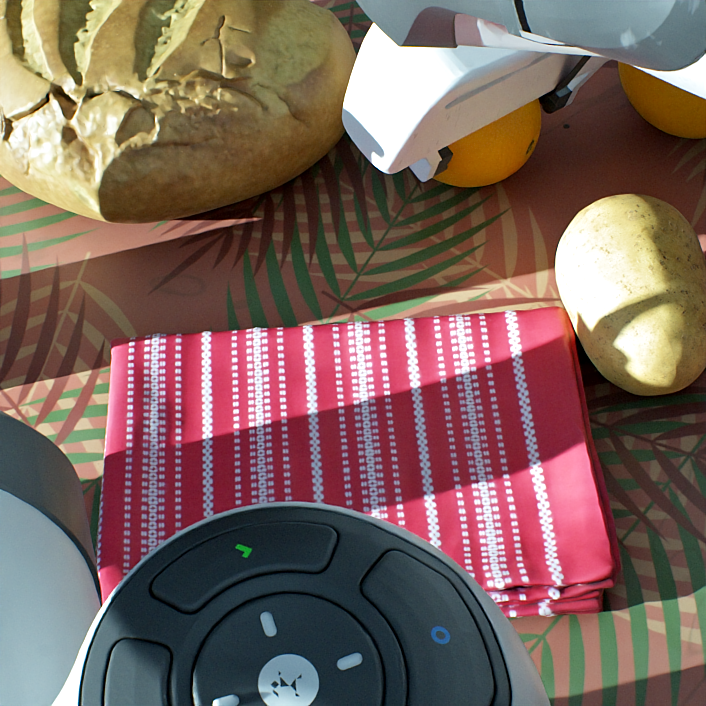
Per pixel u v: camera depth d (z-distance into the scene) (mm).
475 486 711
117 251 828
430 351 758
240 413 745
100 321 798
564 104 827
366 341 763
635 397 752
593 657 668
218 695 250
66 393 771
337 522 272
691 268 721
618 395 753
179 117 781
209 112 785
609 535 681
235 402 749
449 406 740
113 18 799
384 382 751
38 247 833
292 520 271
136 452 728
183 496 717
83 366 781
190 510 712
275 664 254
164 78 782
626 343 711
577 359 741
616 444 735
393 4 521
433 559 272
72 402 767
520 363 745
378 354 759
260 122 793
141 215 807
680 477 722
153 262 822
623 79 838
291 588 261
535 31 426
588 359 768
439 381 748
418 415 738
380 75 690
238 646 255
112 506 708
